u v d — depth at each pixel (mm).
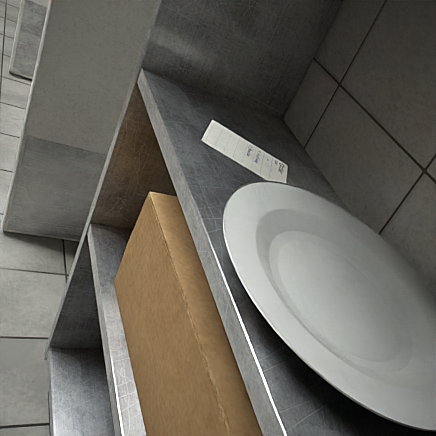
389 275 488
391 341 413
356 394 312
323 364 320
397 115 568
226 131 606
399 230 543
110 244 746
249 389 325
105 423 852
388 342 410
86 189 1257
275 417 297
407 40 569
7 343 1033
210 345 457
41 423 941
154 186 763
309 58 716
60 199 1248
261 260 389
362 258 497
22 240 1277
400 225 543
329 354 335
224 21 635
